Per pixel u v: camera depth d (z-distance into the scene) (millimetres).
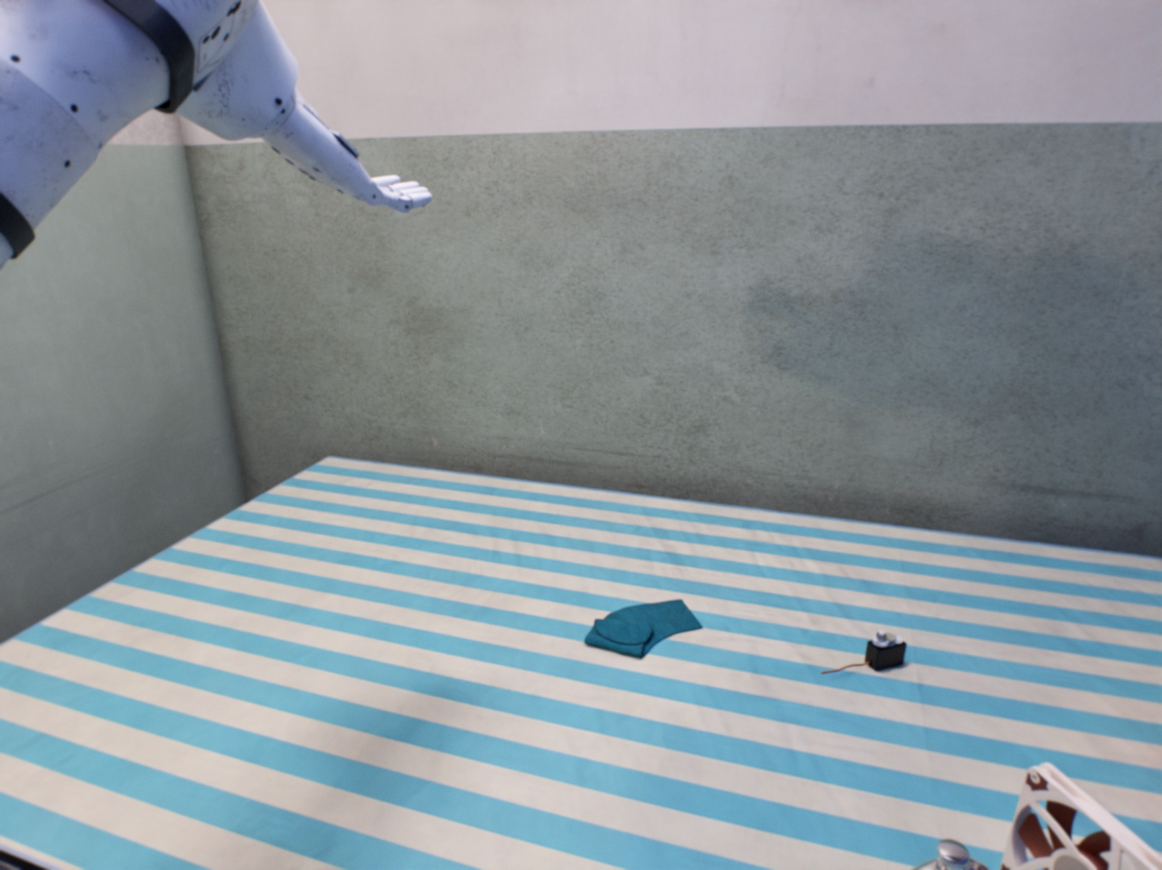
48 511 1242
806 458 1246
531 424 1391
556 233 1252
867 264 1115
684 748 732
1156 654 856
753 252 1162
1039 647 874
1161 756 706
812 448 1237
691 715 776
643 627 904
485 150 1242
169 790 684
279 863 611
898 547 1112
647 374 1285
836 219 1108
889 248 1098
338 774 703
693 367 1255
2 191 341
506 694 811
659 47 1104
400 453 1510
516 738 747
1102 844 502
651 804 667
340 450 1557
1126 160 969
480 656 875
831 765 707
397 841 632
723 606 969
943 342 1118
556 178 1220
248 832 640
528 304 1311
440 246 1327
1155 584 1000
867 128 1054
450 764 715
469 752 730
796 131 1084
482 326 1354
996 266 1061
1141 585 999
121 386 1353
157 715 781
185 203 1445
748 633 912
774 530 1170
